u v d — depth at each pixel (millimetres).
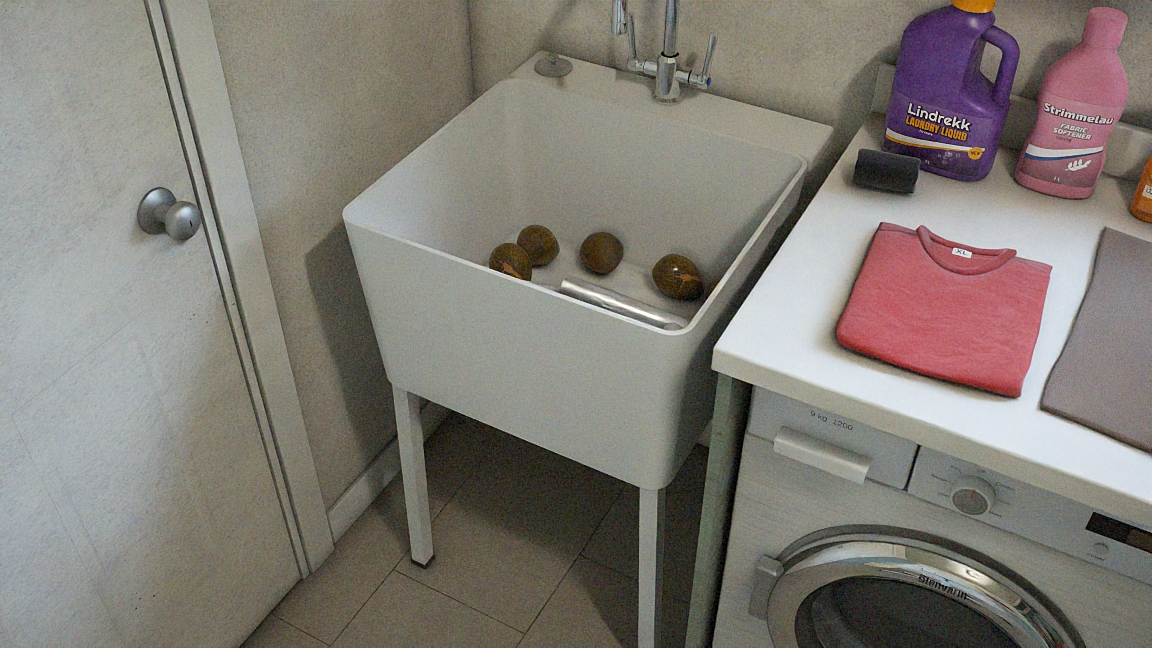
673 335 1386
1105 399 1220
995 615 1341
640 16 1849
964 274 1386
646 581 1794
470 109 1812
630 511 2259
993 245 1446
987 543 1342
